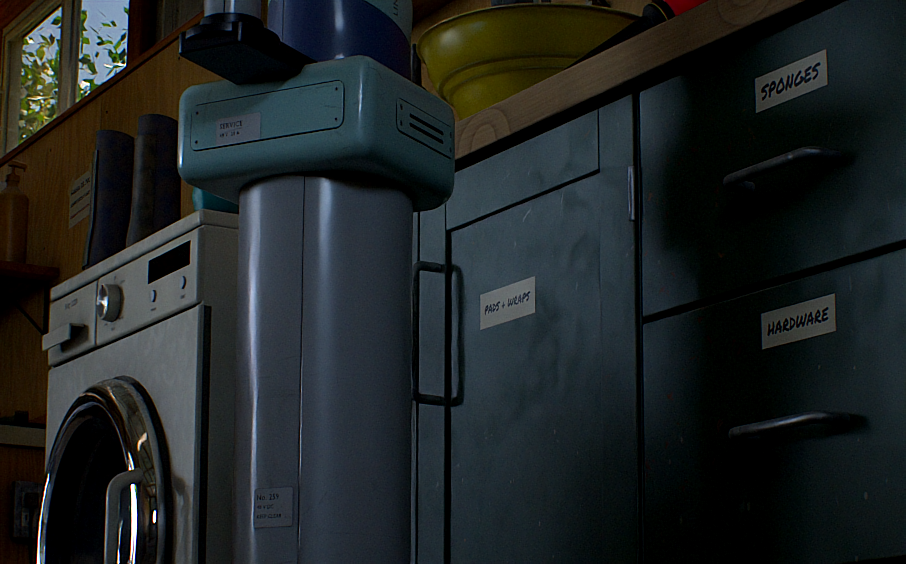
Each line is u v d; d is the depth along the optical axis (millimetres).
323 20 1947
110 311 3039
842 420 1719
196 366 2788
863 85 1751
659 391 1962
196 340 2796
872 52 1745
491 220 2265
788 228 1820
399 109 1882
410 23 2006
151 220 3178
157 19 4942
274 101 1880
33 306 4980
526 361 2175
